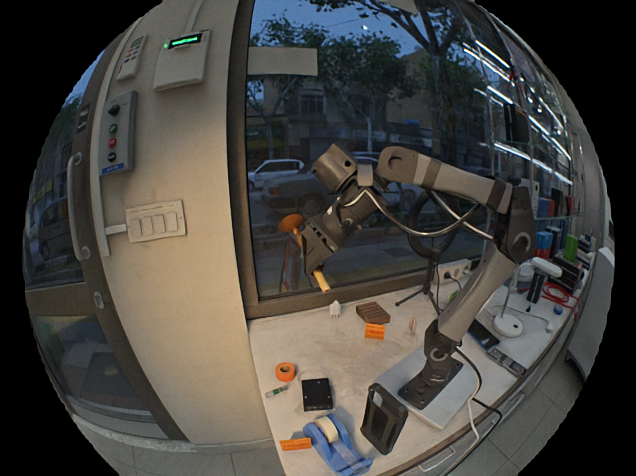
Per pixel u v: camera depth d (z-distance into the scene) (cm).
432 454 33.7
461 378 49.8
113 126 38.4
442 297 90.1
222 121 53.0
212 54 45.1
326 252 46.2
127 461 56.8
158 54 38.8
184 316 64.9
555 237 115.4
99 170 41.0
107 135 38.9
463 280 102.4
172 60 39.3
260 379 56.0
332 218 45.2
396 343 67.6
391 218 41.8
